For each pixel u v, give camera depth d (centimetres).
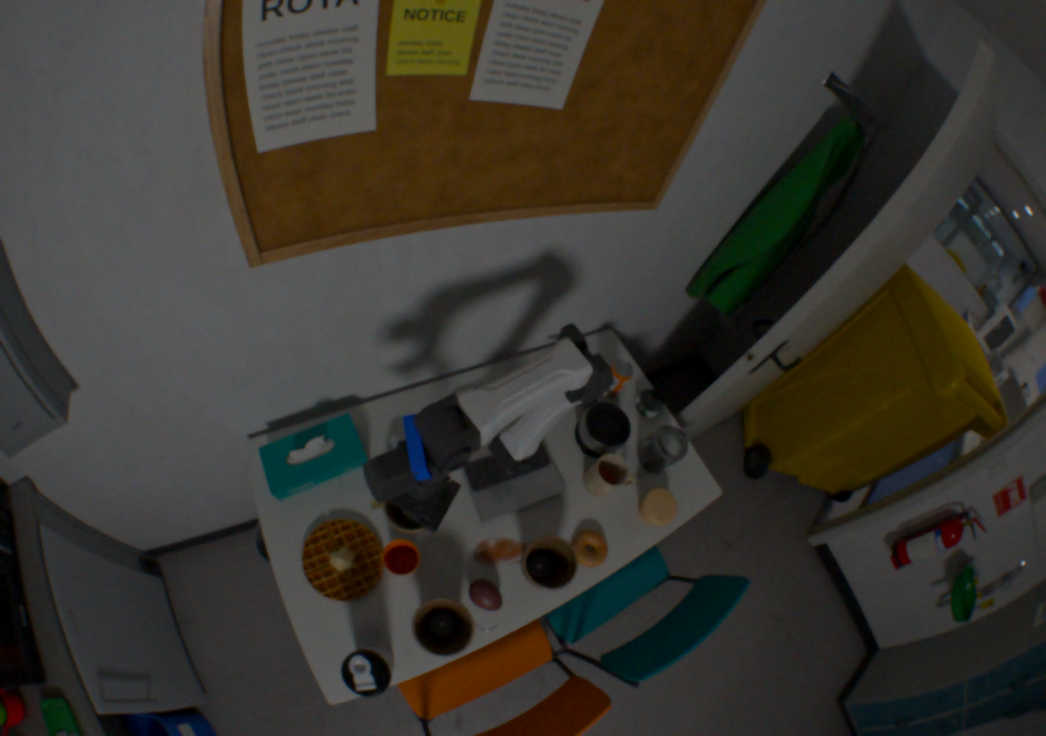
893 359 117.7
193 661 74.7
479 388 48.3
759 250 99.0
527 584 73.9
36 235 12.7
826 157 75.8
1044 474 53.0
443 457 43.4
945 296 395.0
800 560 170.4
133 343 39.4
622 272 101.3
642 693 119.1
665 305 135.6
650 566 111.0
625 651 76.5
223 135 28.1
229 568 104.9
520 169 56.2
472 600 65.9
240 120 28.7
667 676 125.0
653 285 117.1
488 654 85.9
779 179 98.1
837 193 108.1
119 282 31.4
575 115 51.7
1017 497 68.0
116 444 48.6
